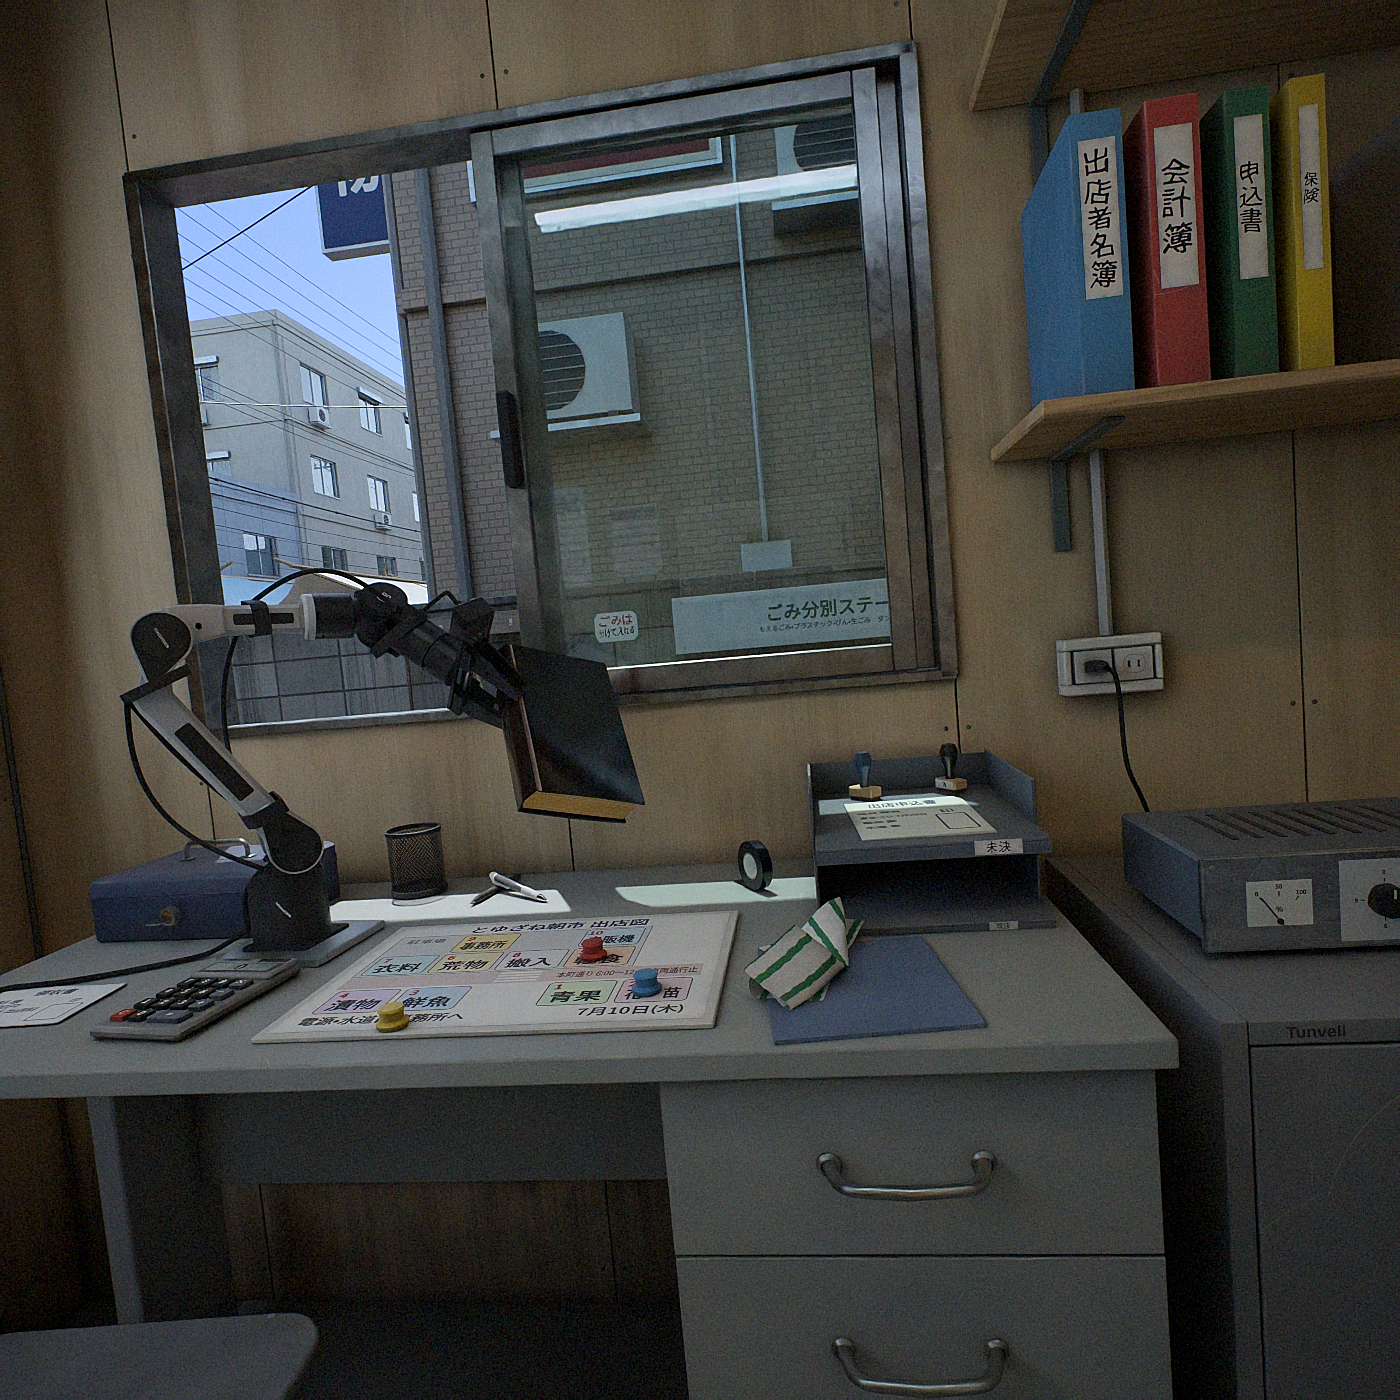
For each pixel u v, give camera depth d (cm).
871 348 126.4
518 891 125.4
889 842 97.7
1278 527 122.2
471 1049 77.8
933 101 123.0
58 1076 80.6
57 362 141.4
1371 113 116.8
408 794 140.4
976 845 95.1
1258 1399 77.1
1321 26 110.3
